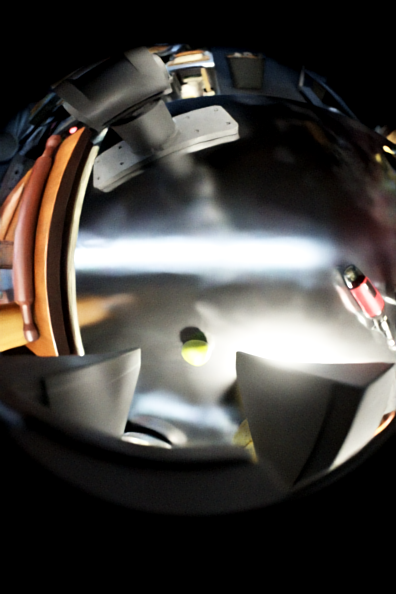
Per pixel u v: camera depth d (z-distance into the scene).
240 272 0.148
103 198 0.177
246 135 0.134
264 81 0.679
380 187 0.096
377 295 0.095
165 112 0.101
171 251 0.161
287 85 0.620
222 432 0.162
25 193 0.162
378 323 0.099
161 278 0.164
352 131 0.089
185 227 0.156
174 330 0.165
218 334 0.155
